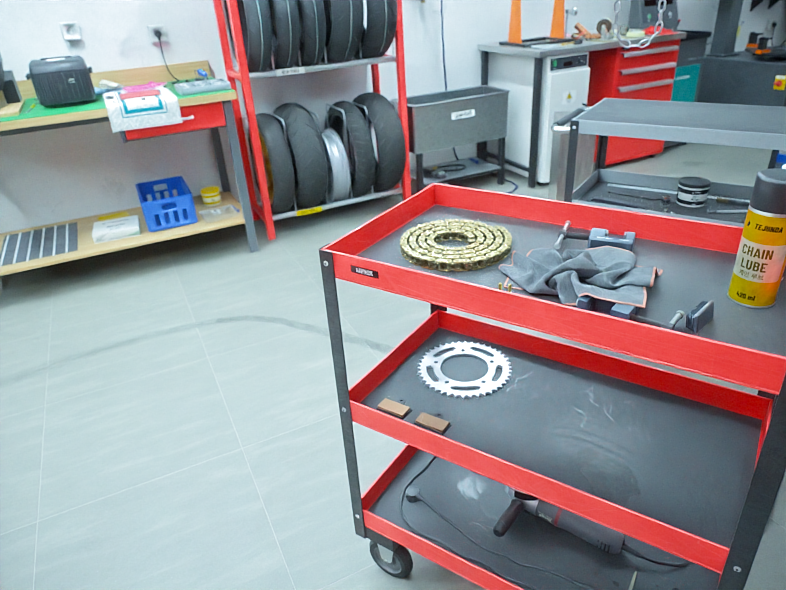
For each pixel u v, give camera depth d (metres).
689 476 1.047
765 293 0.881
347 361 2.325
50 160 3.251
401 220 1.267
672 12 4.499
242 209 3.204
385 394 1.301
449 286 0.936
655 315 0.892
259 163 3.252
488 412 1.229
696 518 0.968
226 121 2.970
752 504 0.801
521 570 1.256
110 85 3.049
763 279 0.871
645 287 0.927
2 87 2.724
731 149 4.548
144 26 3.194
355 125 3.399
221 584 1.490
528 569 1.257
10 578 1.540
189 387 2.233
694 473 1.053
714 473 1.050
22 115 2.625
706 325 0.860
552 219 1.231
